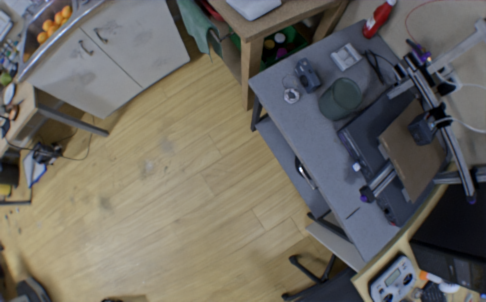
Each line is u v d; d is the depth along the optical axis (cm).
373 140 52.3
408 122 48.0
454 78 43.7
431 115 38.9
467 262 23.6
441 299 41.4
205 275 116.4
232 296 112.9
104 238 119.9
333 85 52.5
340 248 75.9
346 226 54.2
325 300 72.1
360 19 74.6
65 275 109.2
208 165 132.5
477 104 39.8
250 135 136.7
